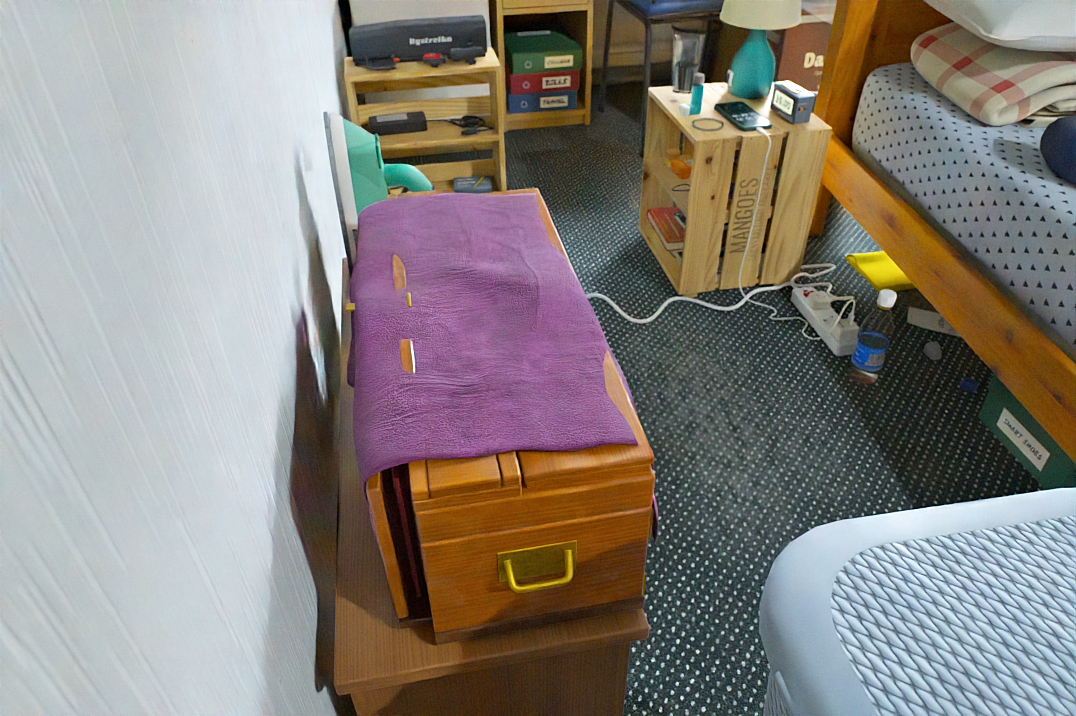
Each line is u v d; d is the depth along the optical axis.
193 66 0.581
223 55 0.690
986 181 1.447
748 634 1.203
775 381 1.686
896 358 1.745
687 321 1.869
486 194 1.021
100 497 0.332
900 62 1.956
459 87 2.697
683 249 1.848
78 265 0.340
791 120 1.742
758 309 1.906
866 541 0.530
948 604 0.485
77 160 0.353
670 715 1.103
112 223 0.384
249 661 0.525
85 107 0.369
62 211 0.331
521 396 0.685
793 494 1.429
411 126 2.202
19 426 0.275
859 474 1.466
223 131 0.652
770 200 1.808
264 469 0.642
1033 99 1.533
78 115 0.360
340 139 1.092
